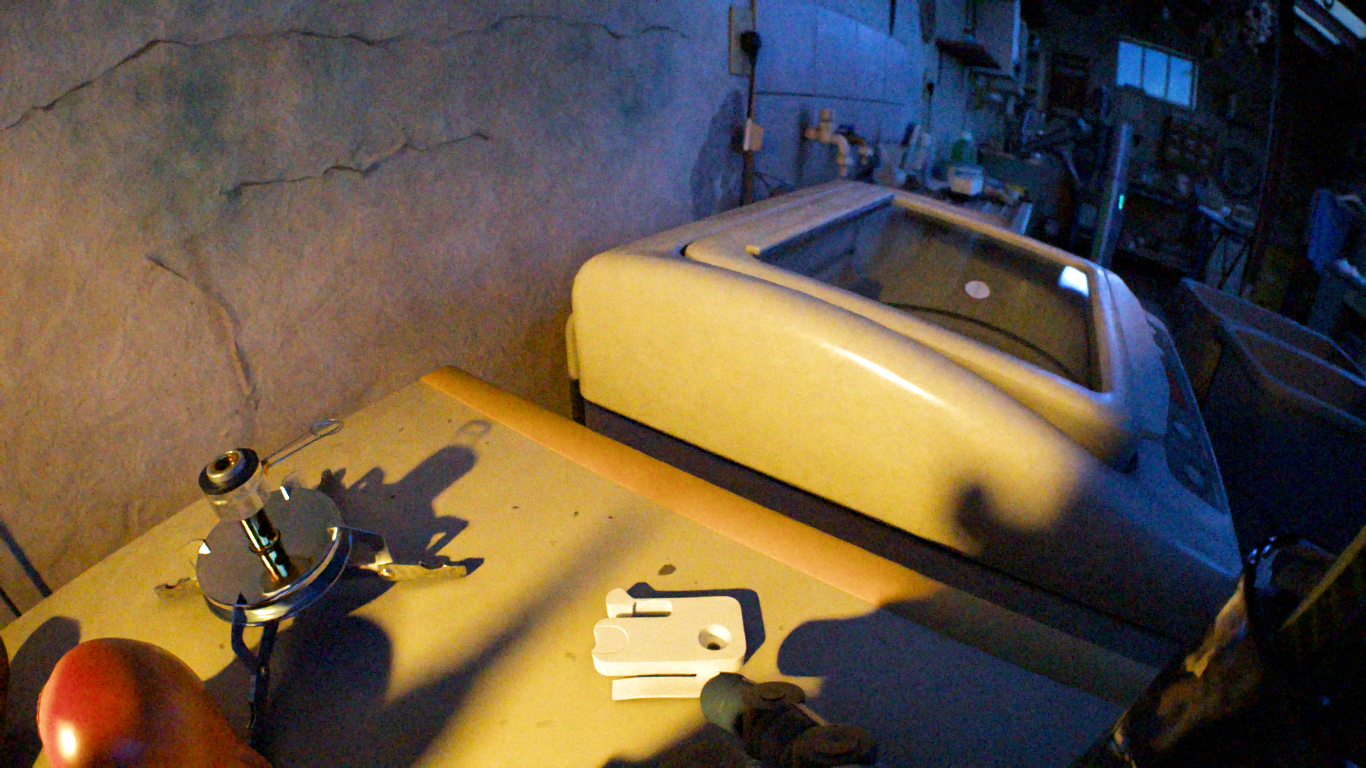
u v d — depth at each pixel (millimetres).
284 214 388
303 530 228
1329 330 2072
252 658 182
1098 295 460
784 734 127
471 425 369
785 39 891
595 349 459
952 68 2088
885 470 340
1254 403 531
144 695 113
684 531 284
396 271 500
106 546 313
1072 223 4272
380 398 530
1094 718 169
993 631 216
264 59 318
